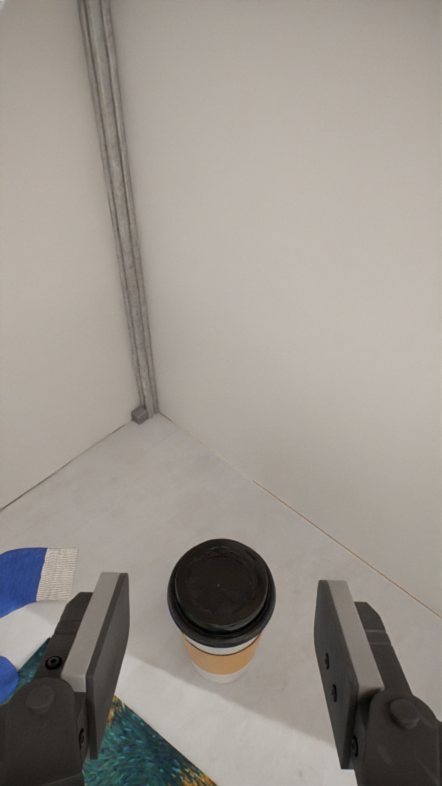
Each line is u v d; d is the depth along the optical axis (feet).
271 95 1.224
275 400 1.848
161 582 1.934
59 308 1.883
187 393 2.276
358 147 1.141
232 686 1.677
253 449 2.133
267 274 1.545
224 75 1.285
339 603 0.409
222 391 2.065
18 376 1.895
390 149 1.094
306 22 1.078
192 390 2.230
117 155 1.676
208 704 1.640
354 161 1.165
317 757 1.537
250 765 1.524
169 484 2.259
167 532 2.087
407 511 1.664
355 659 0.353
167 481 2.270
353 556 2.008
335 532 2.028
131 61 1.478
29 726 0.293
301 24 1.087
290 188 1.325
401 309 1.282
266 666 1.720
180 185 1.606
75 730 0.292
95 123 1.634
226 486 2.250
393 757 0.281
